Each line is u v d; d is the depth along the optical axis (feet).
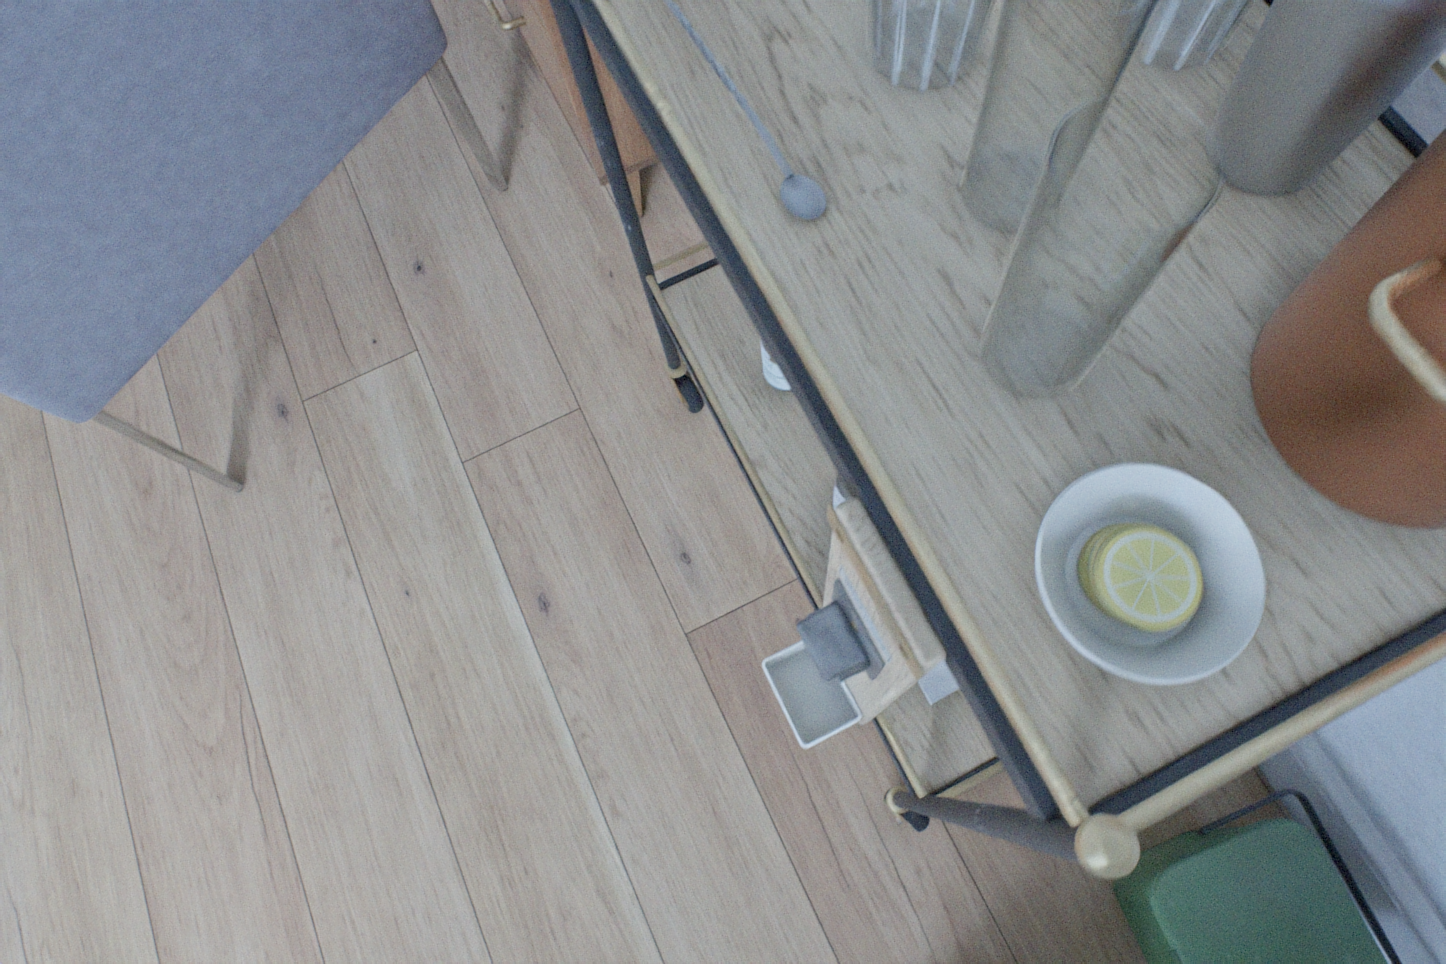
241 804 3.720
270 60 3.105
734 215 1.438
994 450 1.433
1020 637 1.328
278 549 4.105
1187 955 2.759
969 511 1.400
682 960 3.426
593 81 2.318
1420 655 1.142
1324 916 2.774
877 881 3.483
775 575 3.931
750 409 3.171
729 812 3.603
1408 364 0.954
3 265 2.720
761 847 3.550
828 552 2.975
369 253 4.647
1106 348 1.484
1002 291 1.532
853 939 3.417
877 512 1.395
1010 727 1.272
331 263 4.639
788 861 3.527
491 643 3.897
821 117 1.683
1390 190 1.137
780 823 3.577
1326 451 1.289
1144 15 1.727
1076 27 1.726
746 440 3.131
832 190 1.624
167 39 2.776
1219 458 1.407
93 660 3.971
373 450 4.252
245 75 3.056
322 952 3.506
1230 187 1.580
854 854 3.522
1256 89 1.406
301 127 3.366
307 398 4.370
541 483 4.144
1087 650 1.211
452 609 3.960
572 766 3.699
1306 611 1.317
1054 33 1.724
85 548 4.161
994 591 1.354
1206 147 1.601
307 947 3.515
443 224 4.683
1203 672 1.191
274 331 4.515
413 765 3.736
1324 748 3.142
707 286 3.356
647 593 3.936
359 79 3.475
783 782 3.631
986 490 1.410
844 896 3.471
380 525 4.117
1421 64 1.246
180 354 4.500
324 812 3.690
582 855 3.577
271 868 3.625
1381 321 0.965
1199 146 1.614
